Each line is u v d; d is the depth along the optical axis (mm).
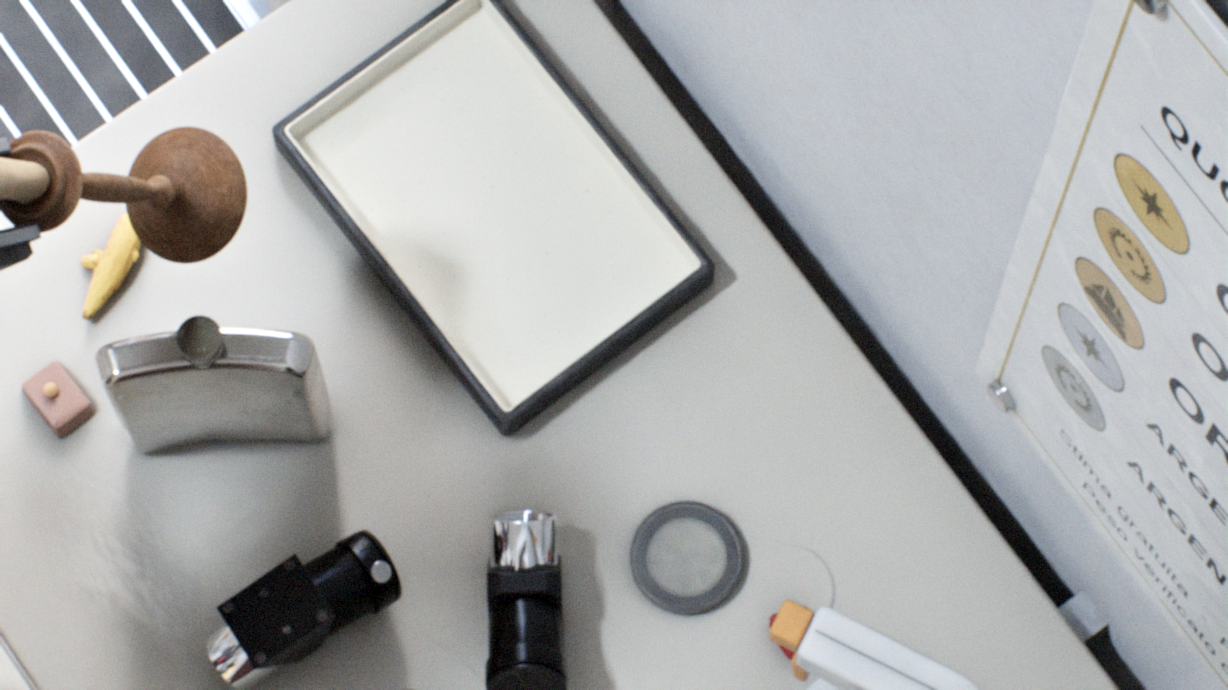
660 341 1771
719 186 1794
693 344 1770
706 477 1751
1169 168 1254
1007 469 1748
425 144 1793
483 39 1809
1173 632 1663
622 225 1781
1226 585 1488
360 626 1728
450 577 1735
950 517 1746
